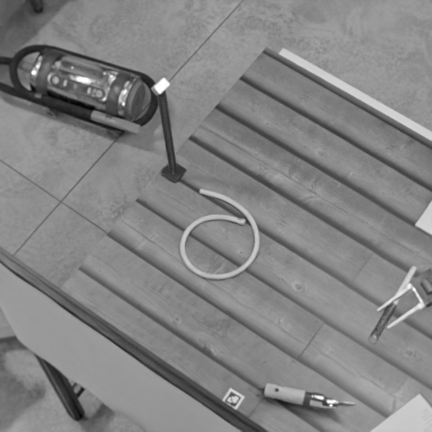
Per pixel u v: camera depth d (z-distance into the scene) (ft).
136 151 14.402
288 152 11.363
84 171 14.265
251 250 10.829
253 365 10.256
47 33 15.359
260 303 10.558
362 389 10.131
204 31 15.336
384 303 10.544
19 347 13.100
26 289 8.316
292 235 10.904
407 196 11.103
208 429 8.215
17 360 13.020
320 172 11.246
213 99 14.782
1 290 8.993
